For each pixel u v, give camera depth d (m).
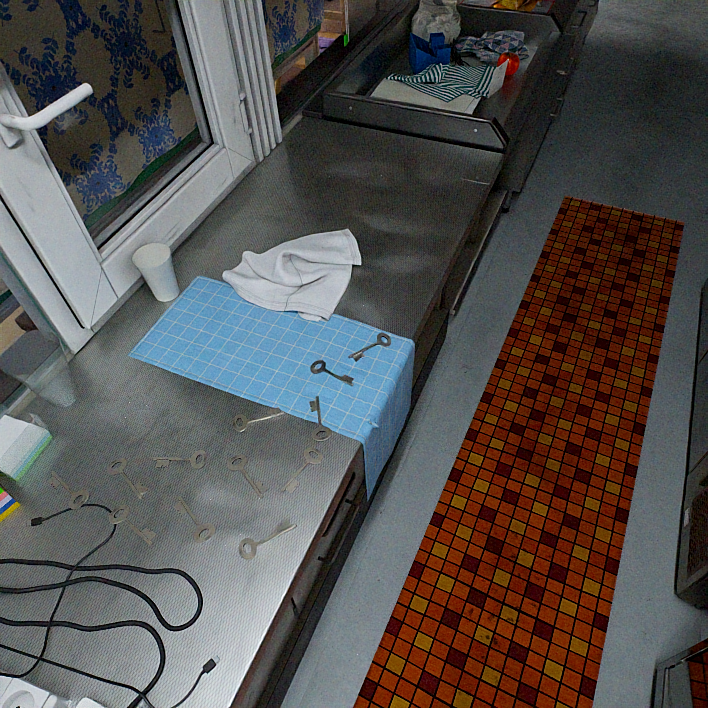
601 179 2.665
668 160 2.739
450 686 1.370
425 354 1.846
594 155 2.795
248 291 1.155
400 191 1.374
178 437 0.955
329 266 1.187
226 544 0.834
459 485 1.704
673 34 3.625
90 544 0.843
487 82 1.764
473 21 1.936
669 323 2.079
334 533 1.422
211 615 0.771
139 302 1.168
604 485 1.683
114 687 0.721
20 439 0.933
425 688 1.370
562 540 1.584
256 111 1.404
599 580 1.511
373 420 0.959
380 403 0.982
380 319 1.107
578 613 1.462
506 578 1.525
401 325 1.095
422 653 1.419
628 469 1.712
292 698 1.373
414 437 1.822
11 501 0.872
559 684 1.363
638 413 1.836
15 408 1.000
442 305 1.983
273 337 1.089
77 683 0.726
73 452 0.946
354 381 1.012
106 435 0.965
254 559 0.818
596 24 3.776
